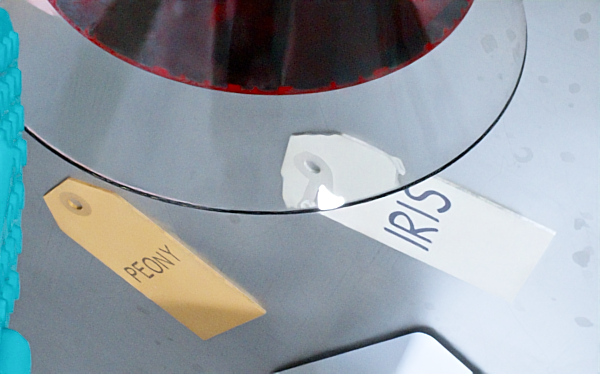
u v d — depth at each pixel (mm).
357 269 453
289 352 506
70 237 506
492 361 462
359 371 472
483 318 446
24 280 542
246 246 468
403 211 421
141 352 548
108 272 514
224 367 531
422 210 418
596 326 427
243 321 500
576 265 410
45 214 502
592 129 368
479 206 406
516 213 404
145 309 523
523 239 409
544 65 359
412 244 431
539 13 347
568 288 419
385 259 444
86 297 533
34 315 560
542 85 364
